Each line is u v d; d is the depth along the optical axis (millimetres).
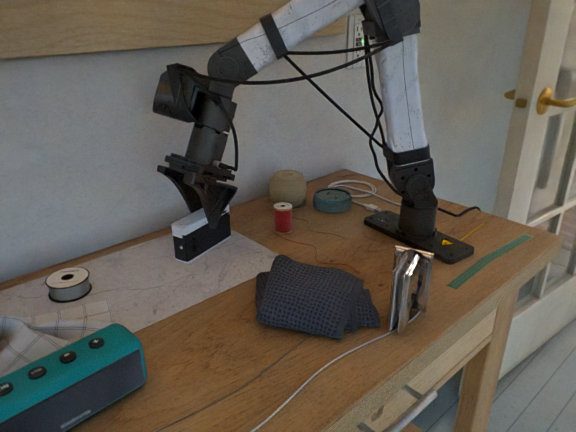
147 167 838
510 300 890
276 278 651
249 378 541
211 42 830
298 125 1055
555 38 1112
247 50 690
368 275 742
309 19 684
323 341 599
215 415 493
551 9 1060
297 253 807
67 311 655
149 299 683
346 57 1091
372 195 1044
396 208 978
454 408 1529
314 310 605
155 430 476
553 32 1097
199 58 842
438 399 1564
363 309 625
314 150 1114
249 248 822
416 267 602
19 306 668
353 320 609
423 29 1258
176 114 733
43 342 555
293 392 521
